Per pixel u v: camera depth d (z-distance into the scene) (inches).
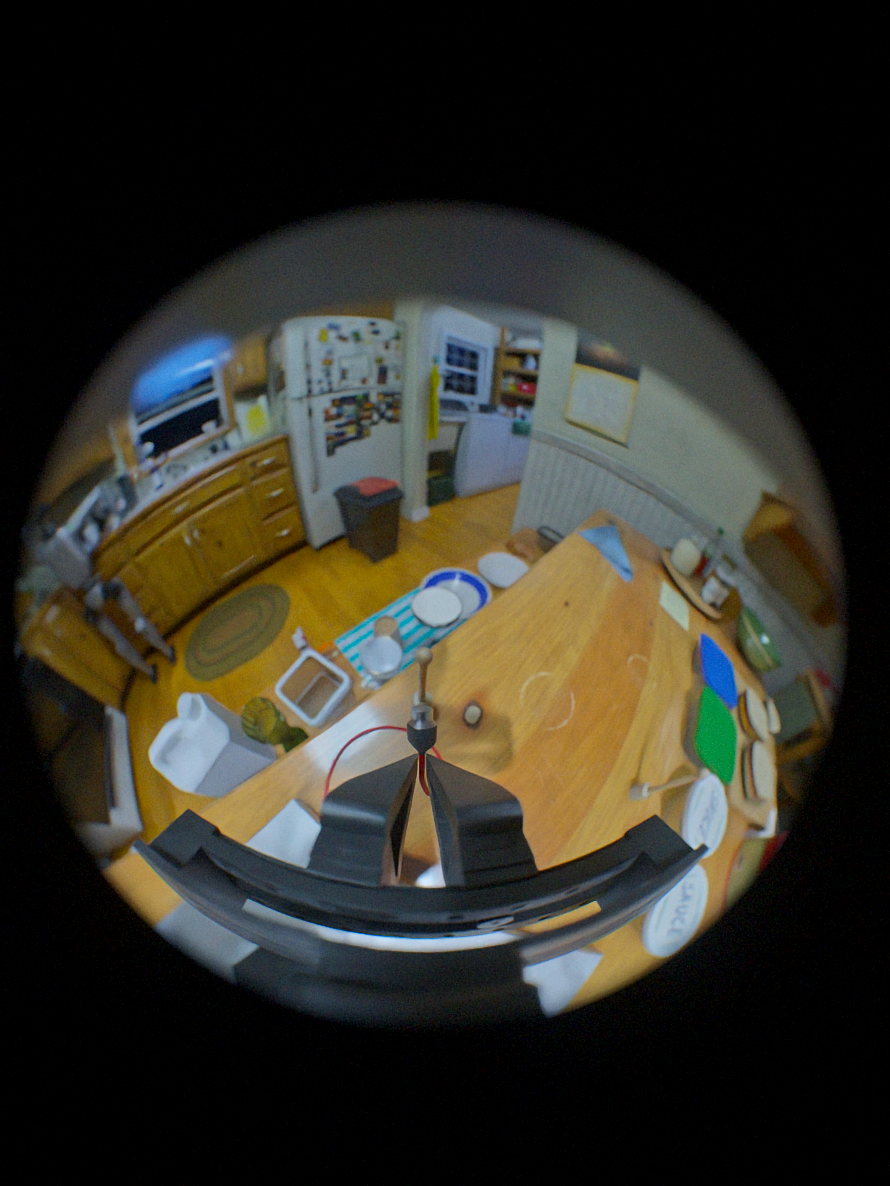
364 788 2.54
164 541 29.66
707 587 13.56
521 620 13.06
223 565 47.27
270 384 34.30
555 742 8.72
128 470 19.03
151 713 27.34
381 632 22.64
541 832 6.11
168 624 38.61
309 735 18.83
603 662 11.32
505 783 7.71
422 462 64.47
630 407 18.30
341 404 39.93
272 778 7.00
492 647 11.89
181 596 39.88
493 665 11.24
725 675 8.16
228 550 46.45
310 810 6.31
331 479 53.23
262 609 50.68
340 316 20.62
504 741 8.90
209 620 47.27
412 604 20.68
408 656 24.85
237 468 36.14
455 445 77.22
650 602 14.95
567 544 18.89
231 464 34.65
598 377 18.47
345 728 8.99
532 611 13.53
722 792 3.22
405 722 9.38
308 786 7.13
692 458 15.30
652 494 24.44
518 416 94.38
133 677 30.37
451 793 2.55
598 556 18.31
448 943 2.60
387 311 26.21
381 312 25.85
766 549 9.76
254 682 38.93
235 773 11.44
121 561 20.89
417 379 42.55
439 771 3.52
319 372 30.12
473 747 8.76
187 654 39.74
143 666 29.21
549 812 6.67
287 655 43.72
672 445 16.94
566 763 8.03
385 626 23.10
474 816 1.99
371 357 33.89
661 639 12.42
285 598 53.18
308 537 65.24
